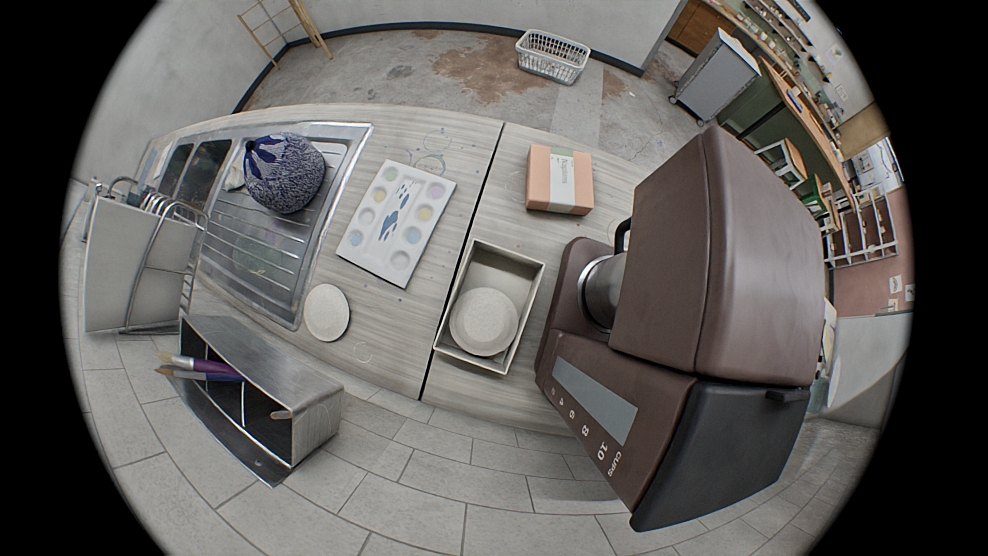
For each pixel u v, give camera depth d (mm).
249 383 166
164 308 176
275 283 453
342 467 183
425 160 484
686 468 75
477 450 307
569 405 227
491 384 429
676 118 1556
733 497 68
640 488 89
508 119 1505
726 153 97
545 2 1198
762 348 82
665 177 160
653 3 839
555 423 418
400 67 1589
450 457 273
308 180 435
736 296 86
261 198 390
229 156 498
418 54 1612
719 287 92
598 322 382
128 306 93
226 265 459
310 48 1700
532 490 232
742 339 83
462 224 466
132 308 101
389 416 330
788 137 1026
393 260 448
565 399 242
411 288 450
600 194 477
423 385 448
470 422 395
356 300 446
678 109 1575
